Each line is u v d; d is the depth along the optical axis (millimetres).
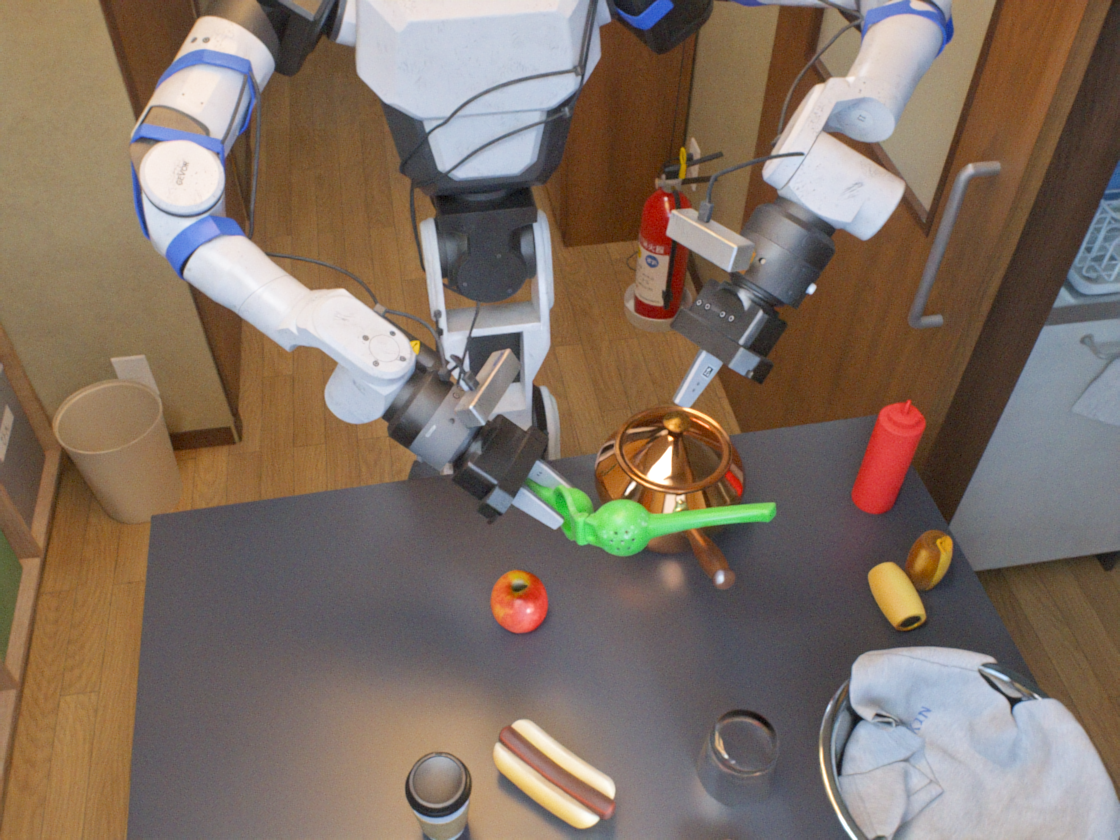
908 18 1025
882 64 1011
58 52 1780
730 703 1209
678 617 1287
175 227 1042
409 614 1287
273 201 3219
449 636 1266
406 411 1069
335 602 1299
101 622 2193
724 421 2597
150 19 2136
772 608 1297
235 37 1089
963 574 1334
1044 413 1835
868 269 1755
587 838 1102
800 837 1104
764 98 2140
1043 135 1253
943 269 1513
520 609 1224
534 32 1140
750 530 1379
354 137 3467
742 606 1298
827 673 1236
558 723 1190
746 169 2425
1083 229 1442
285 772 1150
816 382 2040
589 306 2895
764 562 1344
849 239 1815
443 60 1146
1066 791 1077
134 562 2297
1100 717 2057
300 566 1336
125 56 1851
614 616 1287
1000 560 2182
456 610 1291
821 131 986
